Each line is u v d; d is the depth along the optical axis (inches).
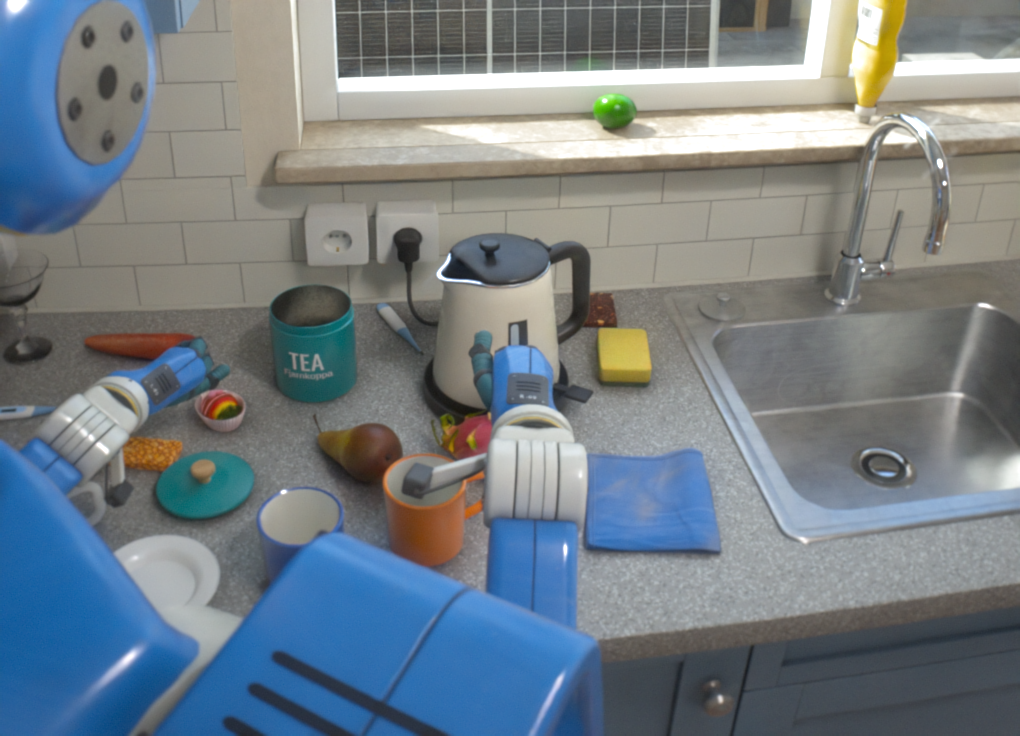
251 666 11.17
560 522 25.81
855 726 41.73
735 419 46.21
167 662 12.18
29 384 47.68
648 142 54.45
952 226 59.80
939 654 39.93
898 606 35.79
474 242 46.56
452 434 42.23
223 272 54.75
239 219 53.63
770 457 43.62
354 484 41.94
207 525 39.26
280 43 50.57
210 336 52.38
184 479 40.98
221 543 38.35
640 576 37.14
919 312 55.42
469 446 41.78
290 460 43.28
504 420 29.72
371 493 41.43
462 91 57.02
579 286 48.84
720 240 57.91
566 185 55.25
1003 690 42.26
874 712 41.49
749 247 58.37
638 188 55.89
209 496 40.08
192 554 37.05
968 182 58.70
